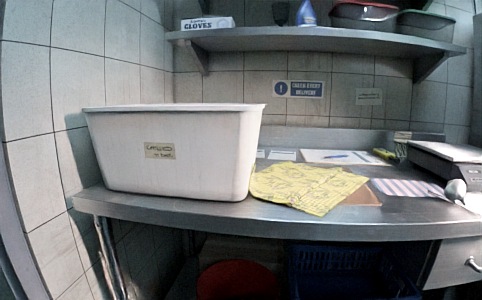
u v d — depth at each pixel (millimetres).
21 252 378
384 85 962
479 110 774
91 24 547
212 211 448
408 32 889
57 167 484
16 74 354
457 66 871
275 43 871
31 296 380
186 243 1302
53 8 412
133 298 789
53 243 460
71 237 521
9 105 348
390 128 997
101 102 632
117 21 655
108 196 498
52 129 465
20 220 386
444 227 367
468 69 861
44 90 432
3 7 291
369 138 994
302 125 1062
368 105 994
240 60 1044
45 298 419
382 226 387
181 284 1016
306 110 1045
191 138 454
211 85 1089
